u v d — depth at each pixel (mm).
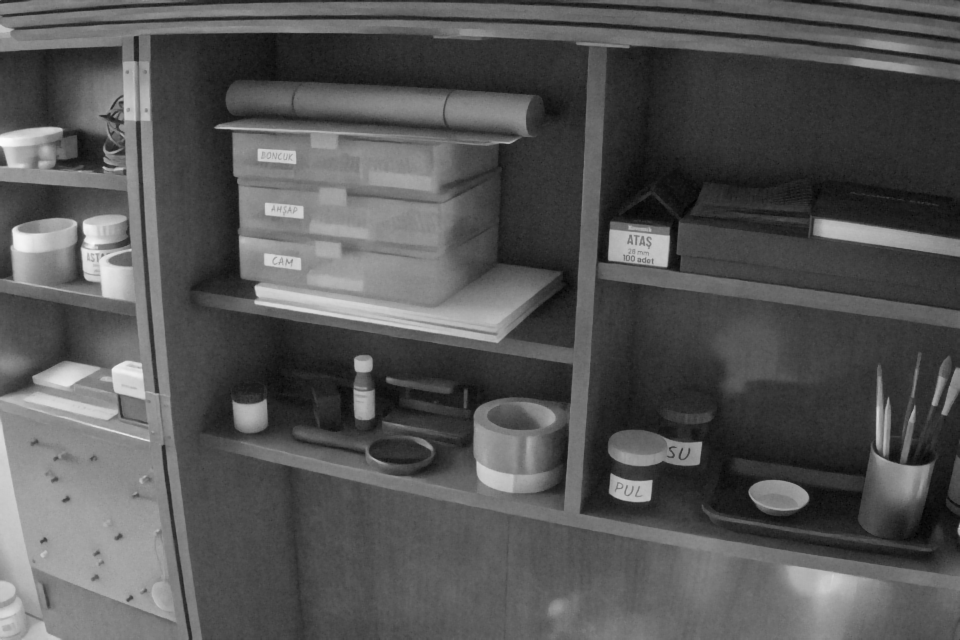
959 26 572
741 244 931
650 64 1117
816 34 617
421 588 1461
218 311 1250
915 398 1119
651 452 1057
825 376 1152
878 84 1031
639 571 1321
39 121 1310
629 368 1229
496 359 1301
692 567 1291
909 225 882
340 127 1038
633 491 1067
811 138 1077
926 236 864
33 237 1237
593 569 1345
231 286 1200
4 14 849
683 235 949
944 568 958
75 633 1667
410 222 1089
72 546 1567
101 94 1280
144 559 1504
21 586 1912
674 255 1021
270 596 1466
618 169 1026
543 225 1224
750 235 925
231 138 1220
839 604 1230
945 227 883
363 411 1255
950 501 1069
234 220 1255
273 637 1487
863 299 905
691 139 1127
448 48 1197
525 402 1185
